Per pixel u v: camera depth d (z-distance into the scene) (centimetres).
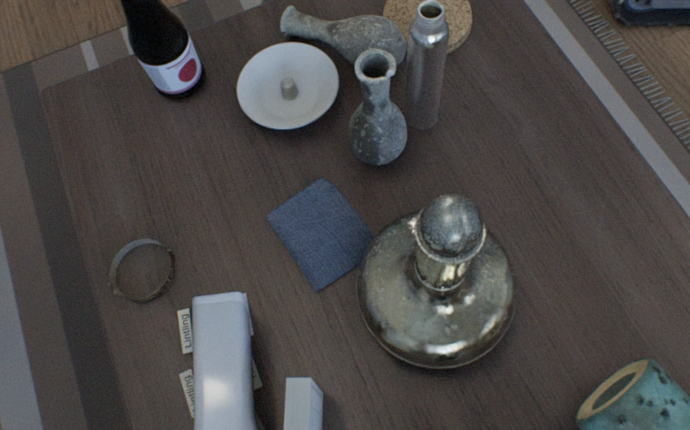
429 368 51.5
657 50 116.1
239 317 47.5
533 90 62.6
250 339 49.0
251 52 66.7
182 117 63.6
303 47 63.7
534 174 58.6
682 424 40.5
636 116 109.8
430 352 46.8
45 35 126.3
